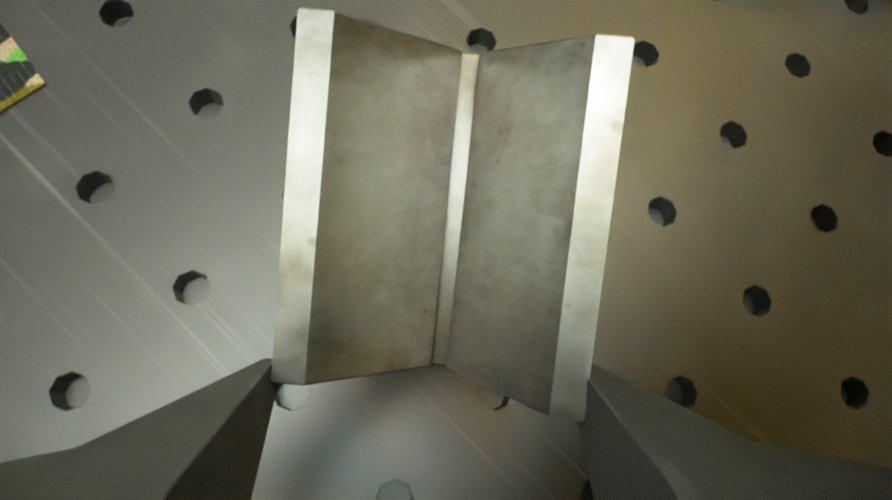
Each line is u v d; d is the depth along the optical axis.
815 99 0.281
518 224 0.125
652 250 0.253
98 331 0.217
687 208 0.259
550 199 0.118
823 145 0.276
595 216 0.114
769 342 0.250
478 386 0.230
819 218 0.277
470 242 0.136
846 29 0.294
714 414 0.240
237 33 0.251
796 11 0.292
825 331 0.254
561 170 0.116
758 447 0.088
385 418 0.223
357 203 0.123
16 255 0.220
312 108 0.115
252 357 0.222
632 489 0.091
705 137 0.269
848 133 0.279
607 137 0.112
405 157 0.129
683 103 0.272
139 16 0.248
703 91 0.274
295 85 0.115
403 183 0.130
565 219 0.115
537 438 0.228
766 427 0.241
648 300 0.247
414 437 0.223
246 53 0.250
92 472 0.078
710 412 0.239
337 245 0.121
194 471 0.082
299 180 0.117
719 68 0.279
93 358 0.215
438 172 0.136
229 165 0.238
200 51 0.247
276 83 0.248
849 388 0.260
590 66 0.111
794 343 0.251
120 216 0.228
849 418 0.247
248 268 0.229
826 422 0.245
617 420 0.098
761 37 0.286
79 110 0.235
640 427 0.094
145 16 0.248
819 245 0.264
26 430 0.207
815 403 0.246
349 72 0.117
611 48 0.110
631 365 0.240
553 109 0.118
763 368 0.247
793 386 0.247
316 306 0.120
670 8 0.283
